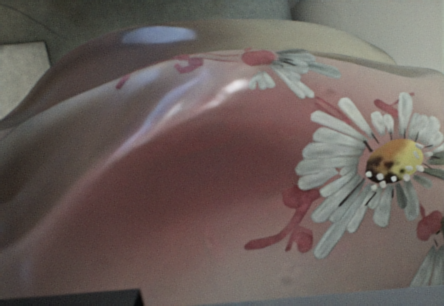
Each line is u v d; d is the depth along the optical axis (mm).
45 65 398
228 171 103
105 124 103
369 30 417
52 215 99
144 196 101
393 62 154
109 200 99
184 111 99
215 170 102
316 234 103
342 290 104
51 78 151
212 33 142
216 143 100
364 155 103
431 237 106
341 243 103
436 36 371
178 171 101
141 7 422
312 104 101
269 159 102
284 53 103
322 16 454
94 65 145
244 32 142
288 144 101
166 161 100
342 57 113
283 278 104
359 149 102
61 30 405
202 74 101
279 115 100
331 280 103
